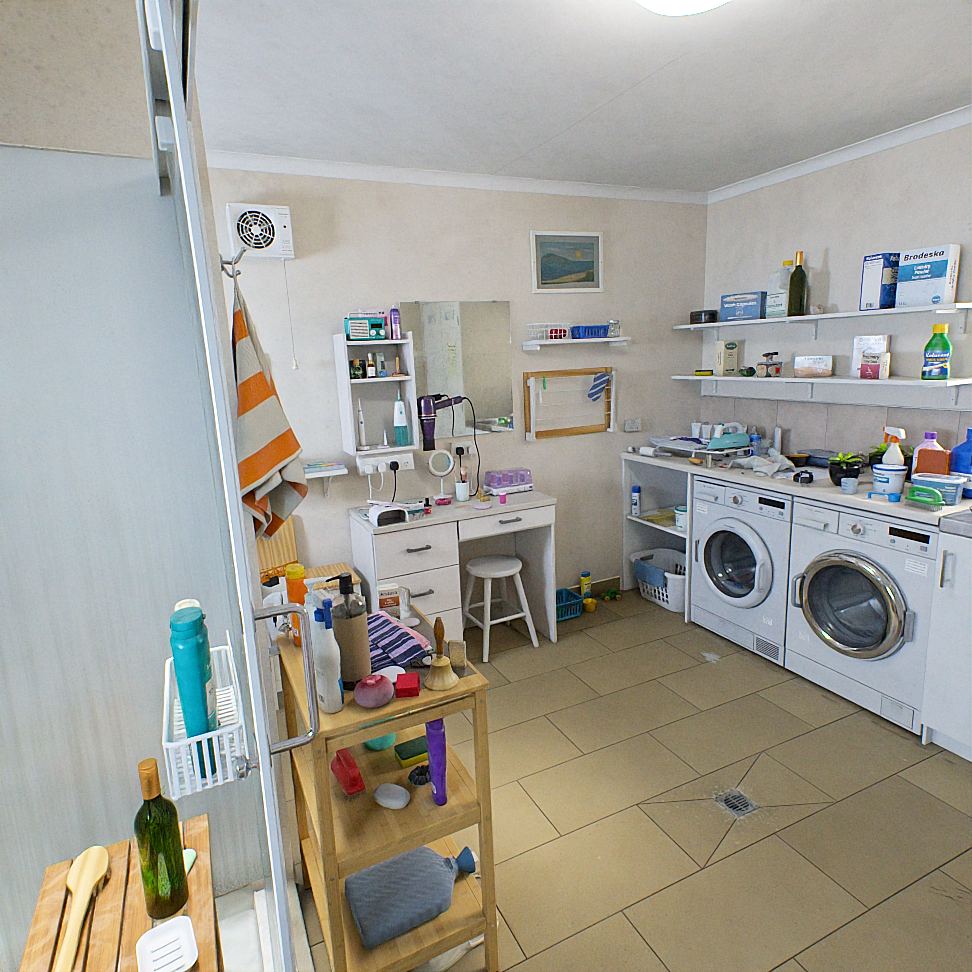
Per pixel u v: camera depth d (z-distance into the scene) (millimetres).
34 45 1255
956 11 1790
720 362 3633
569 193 3399
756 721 2605
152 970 1126
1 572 1364
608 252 3574
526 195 3300
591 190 3444
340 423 3073
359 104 2198
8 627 1386
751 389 3695
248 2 1558
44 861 1496
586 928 1727
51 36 1264
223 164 2673
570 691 2880
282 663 1740
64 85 1284
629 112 2391
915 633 2415
